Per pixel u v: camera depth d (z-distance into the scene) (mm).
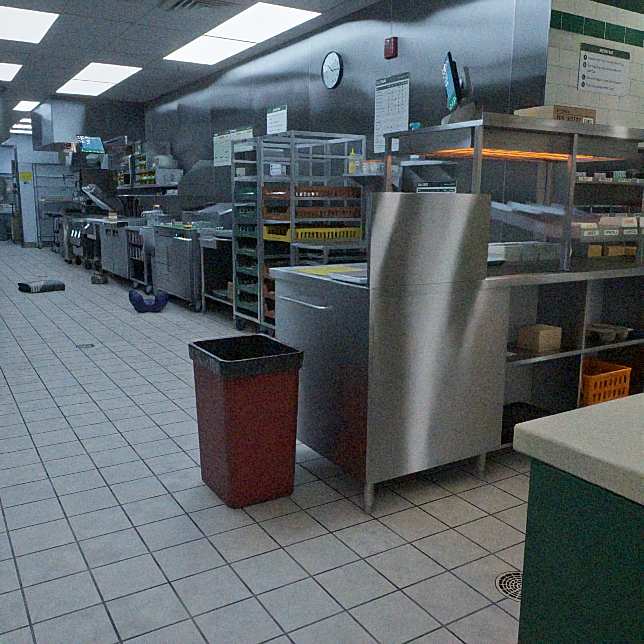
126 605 1945
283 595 2000
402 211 2308
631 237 3085
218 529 2397
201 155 8334
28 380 4337
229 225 6939
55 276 10127
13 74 7928
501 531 2399
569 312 3037
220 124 7720
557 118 3204
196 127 8395
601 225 3115
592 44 3847
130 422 3538
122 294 8274
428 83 4535
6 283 9253
